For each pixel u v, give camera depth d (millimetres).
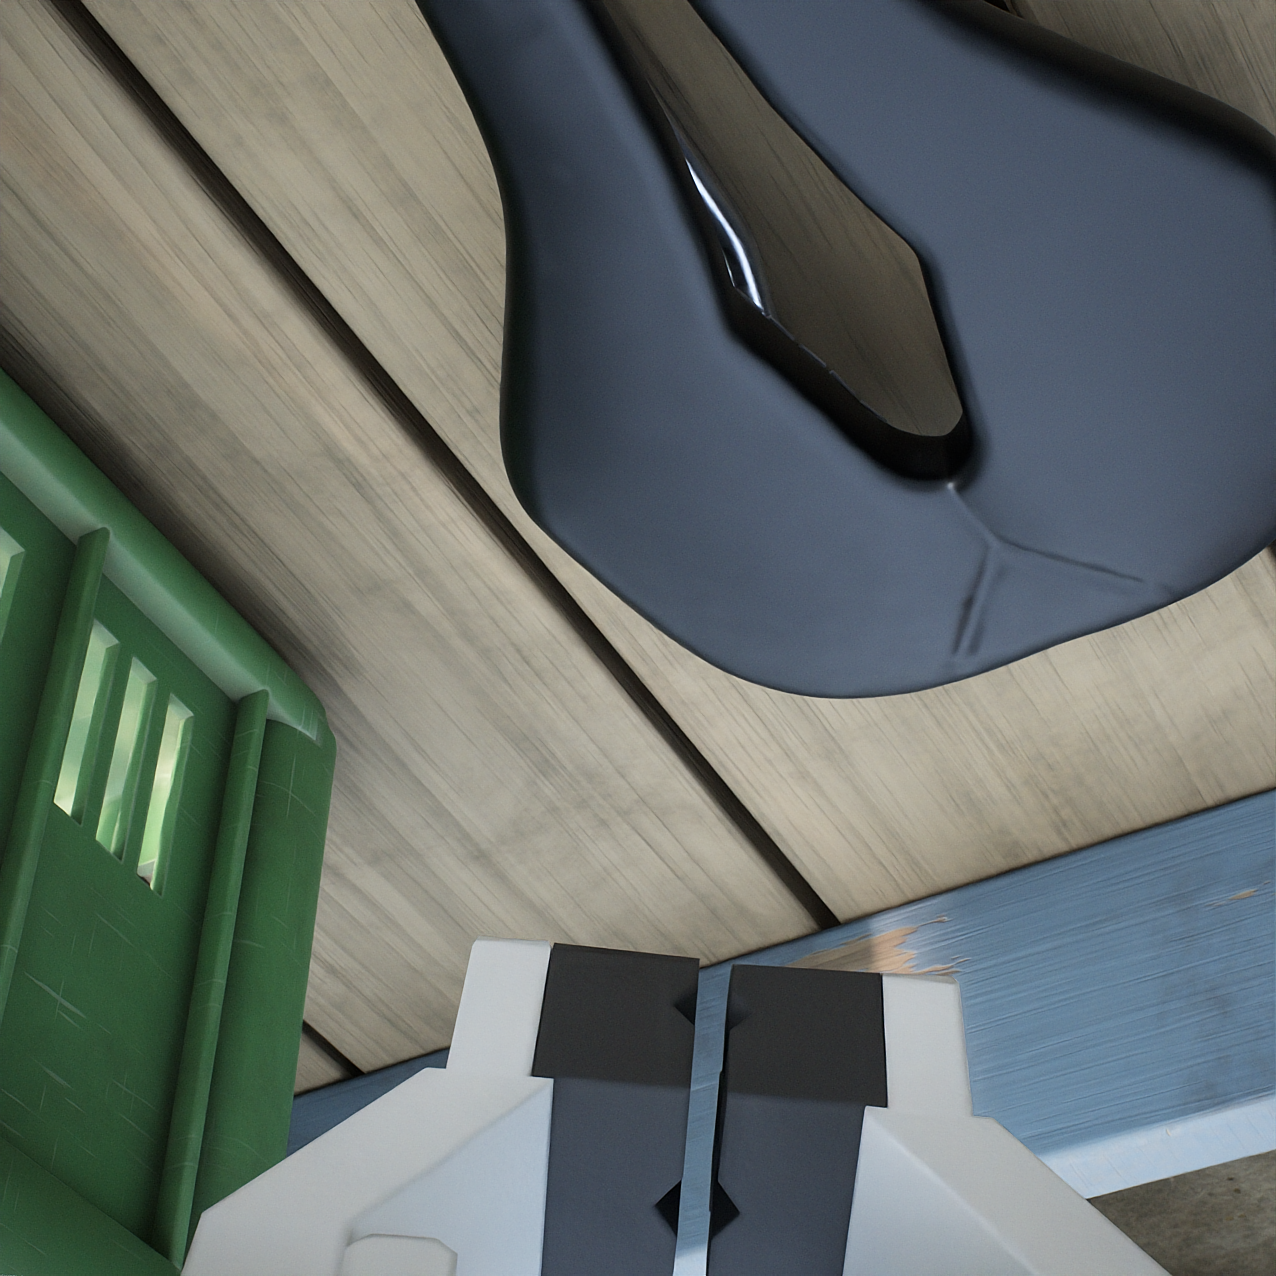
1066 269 373
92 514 444
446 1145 142
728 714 516
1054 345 383
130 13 397
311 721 488
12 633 423
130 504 455
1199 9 394
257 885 455
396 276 434
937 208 366
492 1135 145
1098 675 506
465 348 446
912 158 360
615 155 360
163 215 425
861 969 553
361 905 563
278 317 440
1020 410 392
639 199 366
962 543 414
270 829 465
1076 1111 503
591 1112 151
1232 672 505
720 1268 156
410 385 452
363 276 434
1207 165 365
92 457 465
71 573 440
